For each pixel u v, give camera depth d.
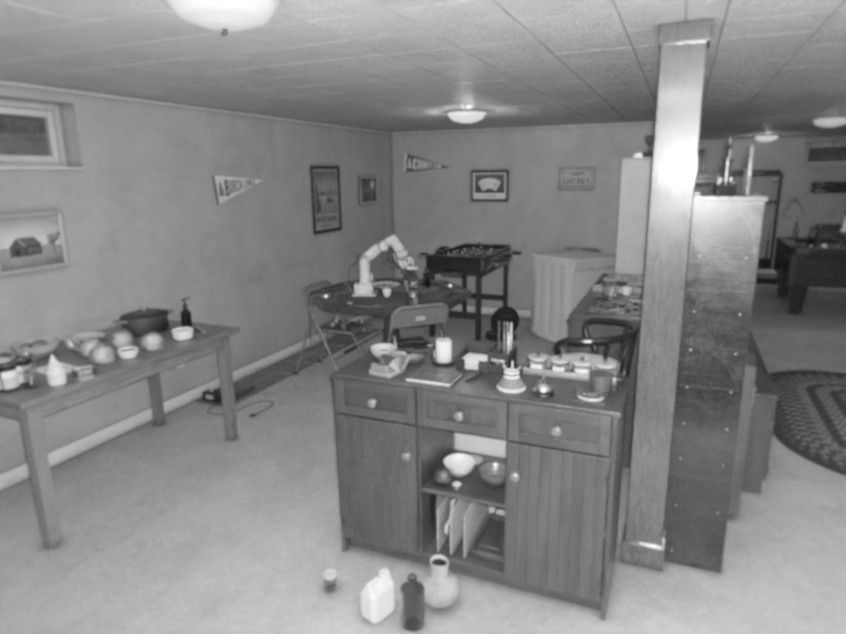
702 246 2.298
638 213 4.827
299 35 2.233
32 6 1.820
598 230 6.586
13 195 3.246
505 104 4.524
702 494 2.503
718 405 2.401
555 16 2.006
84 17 1.953
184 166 4.338
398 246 4.677
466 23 2.079
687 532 2.564
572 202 6.630
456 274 5.972
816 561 2.619
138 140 3.957
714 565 2.549
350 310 4.311
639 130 6.207
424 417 2.382
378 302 4.448
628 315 3.657
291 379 5.047
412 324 4.248
